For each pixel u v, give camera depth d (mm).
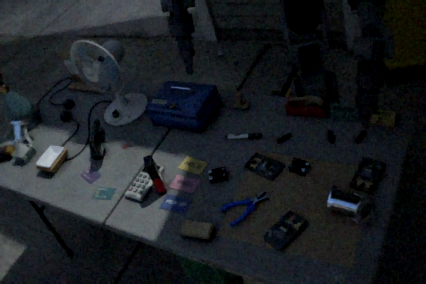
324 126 1531
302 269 1162
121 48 1781
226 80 3172
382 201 1244
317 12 1608
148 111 1749
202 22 3505
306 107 1583
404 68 2570
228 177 1481
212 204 1415
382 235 1166
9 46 4869
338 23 2970
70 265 2323
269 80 3035
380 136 1425
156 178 1451
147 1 4634
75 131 1916
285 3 1560
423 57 2527
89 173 1689
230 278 1930
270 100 1714
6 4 6139
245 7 3248
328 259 1161
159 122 1769
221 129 1668
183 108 1670
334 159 1410
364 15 1367
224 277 1869
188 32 1485
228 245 1284
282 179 1410
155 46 3840
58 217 2619
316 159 1431
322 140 1485
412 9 2354
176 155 1631
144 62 3687
